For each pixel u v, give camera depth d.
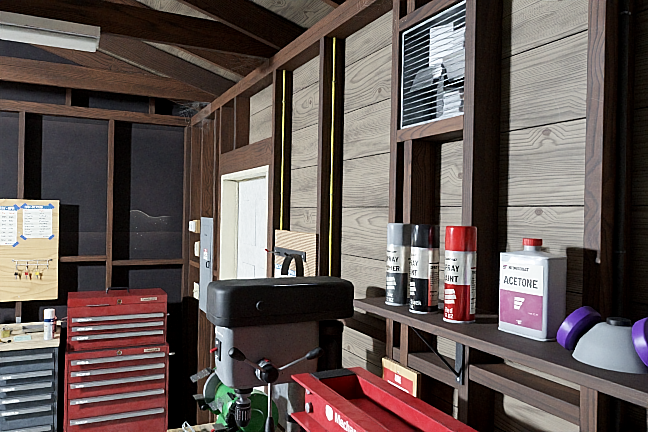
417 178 1.533
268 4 2.481
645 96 0.993
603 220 0.977
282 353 1.629
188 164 4.348
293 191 2.557
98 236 4.135
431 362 1.434
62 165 4.018
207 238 3.749
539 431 1.203
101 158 4.138
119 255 4.204
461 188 1.457
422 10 1.485
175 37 2.433
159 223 4.337
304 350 1.662
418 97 1.615
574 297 1.125
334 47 2.079
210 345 3.636
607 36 0.976
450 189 1.499
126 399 3.672
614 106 0.987
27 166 3.916
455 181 1.480
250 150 2.895
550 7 1.195
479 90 1.296
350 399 1.264
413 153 1.525
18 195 3.815
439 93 1.483
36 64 3.253
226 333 1.565
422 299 1.172
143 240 4.283
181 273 4.420
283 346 1.630
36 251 3.859
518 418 1.259
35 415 3.457
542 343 0.919
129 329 3.741
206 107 3.864
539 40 1.221
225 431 2.043
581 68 1.119
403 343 1.542
